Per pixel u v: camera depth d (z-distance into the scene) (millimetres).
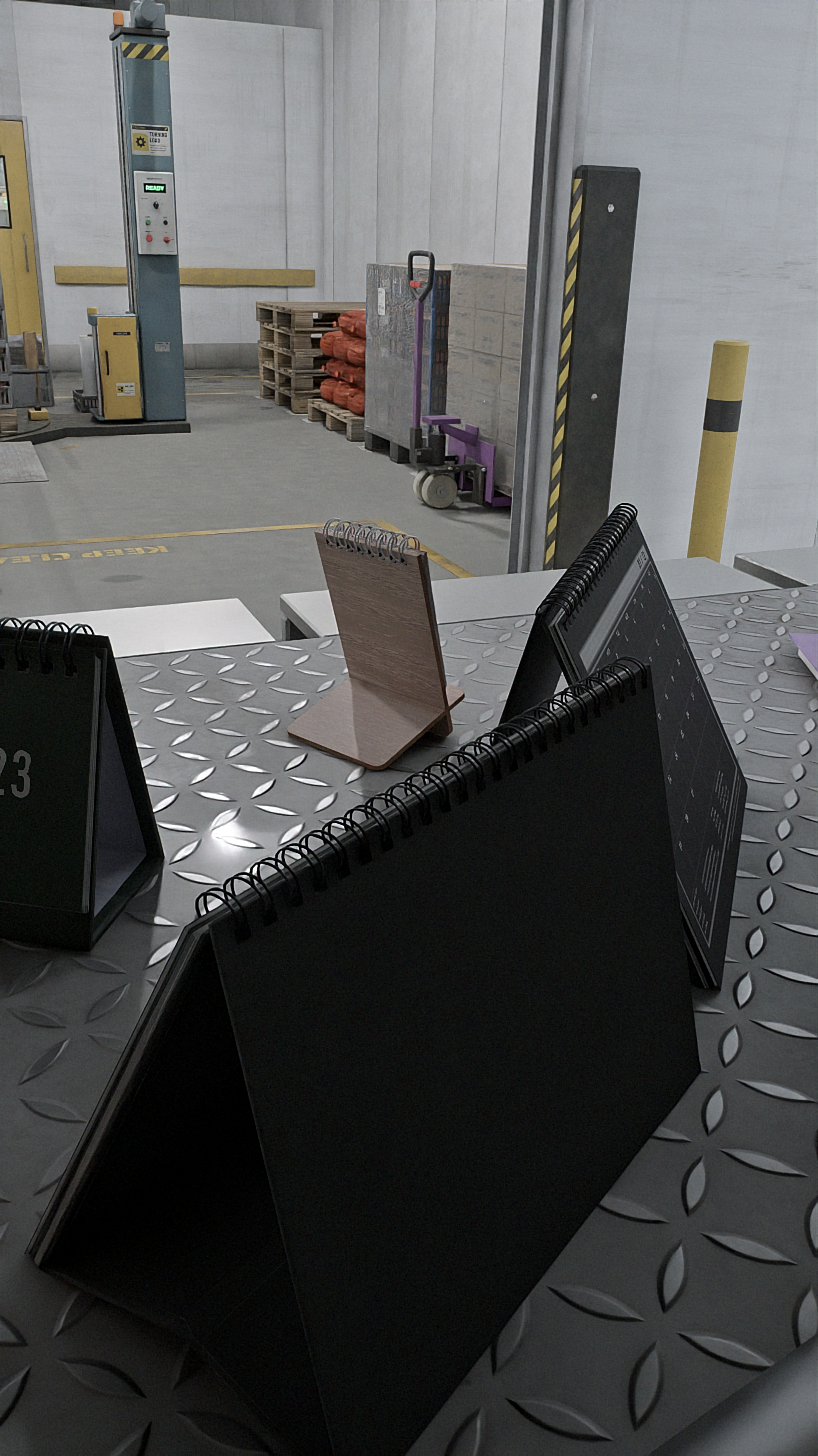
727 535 4370
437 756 696
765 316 4070
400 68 9158
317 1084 267
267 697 776
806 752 716
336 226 10944
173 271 7492
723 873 551
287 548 5050
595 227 3634
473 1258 319
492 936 323
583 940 364
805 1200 380
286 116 10778
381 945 285
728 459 3786
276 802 634
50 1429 301
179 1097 322
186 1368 318
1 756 489
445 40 8380
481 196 8175
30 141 10068
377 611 694
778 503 4405
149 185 7207
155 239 7337
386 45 9351
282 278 11279
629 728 385
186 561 4810
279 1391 299
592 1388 316
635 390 3983
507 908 329
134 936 511
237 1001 247
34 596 4305
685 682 610
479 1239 321
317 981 267
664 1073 412
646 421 4047
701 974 484
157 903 536
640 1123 398
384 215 9838
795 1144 404
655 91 3609
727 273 3948
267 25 10431
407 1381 297
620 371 3860
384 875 285
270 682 802
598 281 3708
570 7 3491
